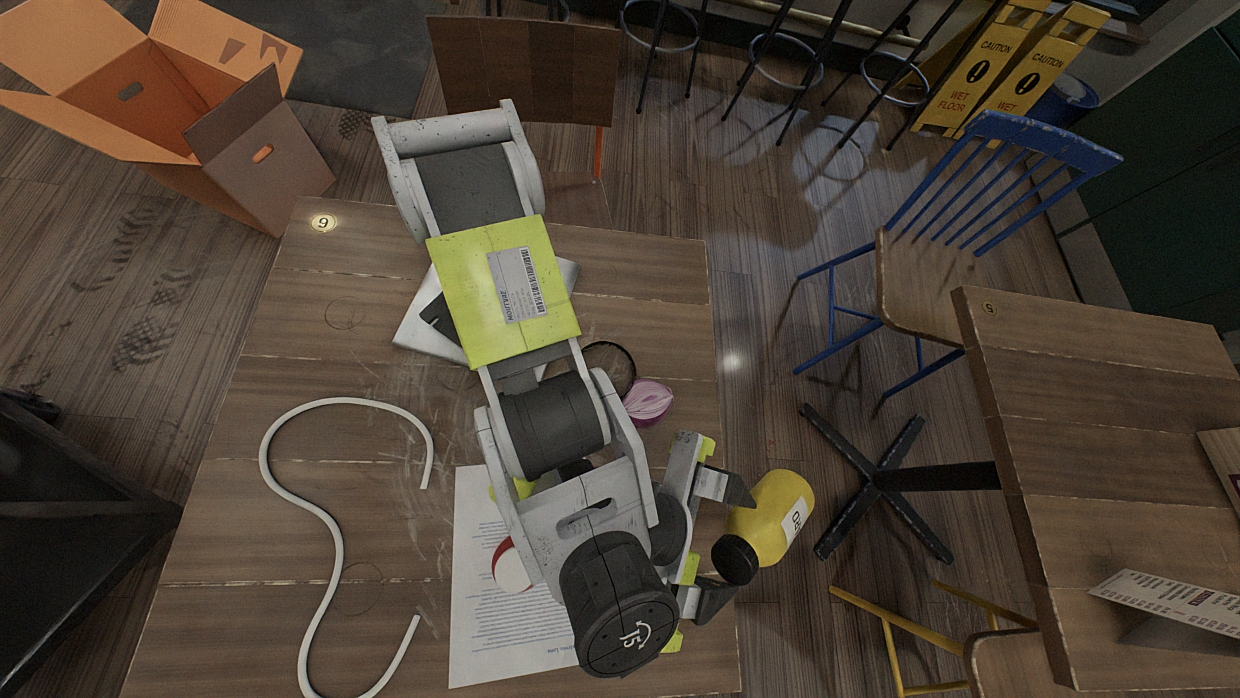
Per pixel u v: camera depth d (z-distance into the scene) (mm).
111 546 864
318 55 1670
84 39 1095
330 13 1764
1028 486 673
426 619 469
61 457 902
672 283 691
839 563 1314
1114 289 1829
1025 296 831
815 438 1456
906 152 2127
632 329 647
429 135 215
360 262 608
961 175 2141
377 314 585
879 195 1971
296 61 1170
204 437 1131
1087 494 687
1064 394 757
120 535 818
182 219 1337
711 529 560
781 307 1633
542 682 467
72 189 1308
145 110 1247
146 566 1011
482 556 501
